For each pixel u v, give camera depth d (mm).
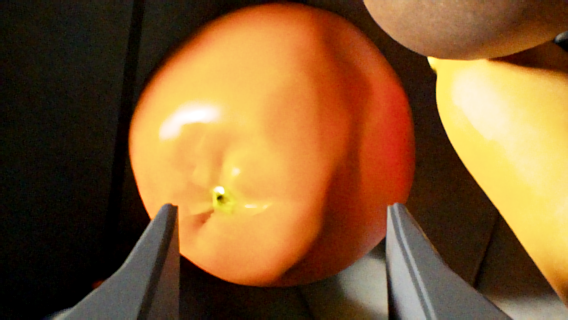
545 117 256
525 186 258
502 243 313
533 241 262
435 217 317
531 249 265
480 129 263
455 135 270
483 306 198
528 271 313
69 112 351
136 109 288
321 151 266
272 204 270
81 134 353
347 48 276
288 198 269
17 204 376
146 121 281
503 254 314
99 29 334
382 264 331
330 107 268
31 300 393
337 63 272
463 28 232
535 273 313
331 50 273
